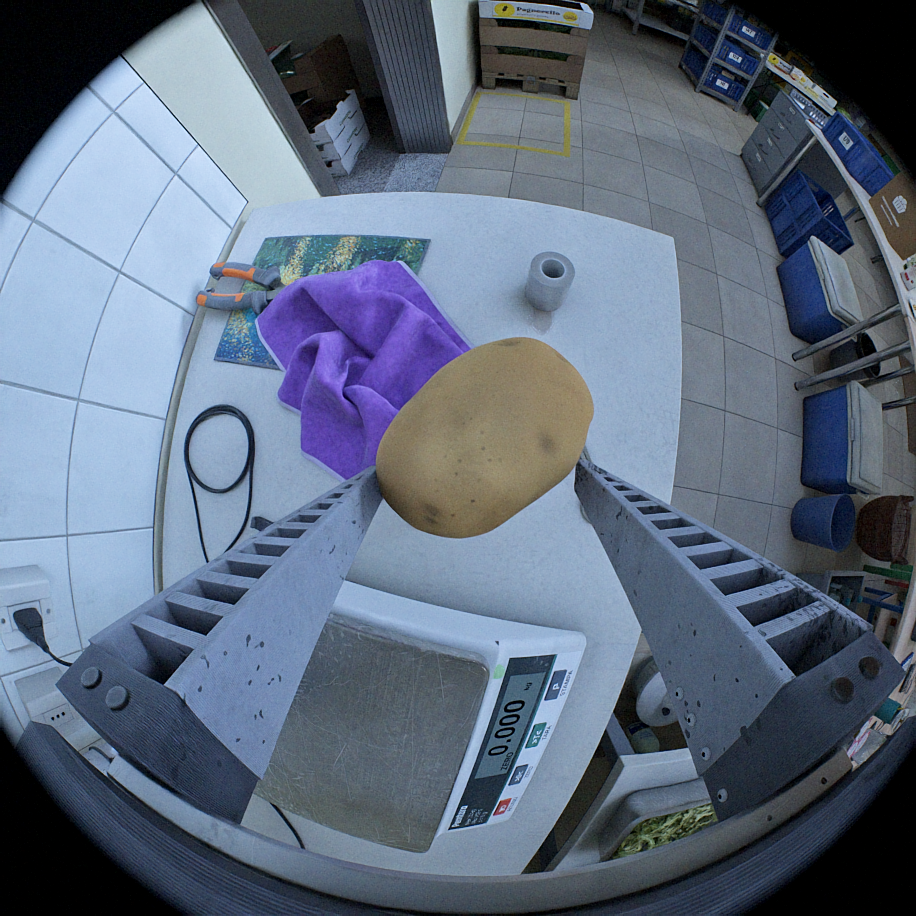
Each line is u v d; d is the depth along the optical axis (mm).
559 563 316
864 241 1068
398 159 1292
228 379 352
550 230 337
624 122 1240
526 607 315
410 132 1146
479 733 244
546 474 107
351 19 631
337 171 1266
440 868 291
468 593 320
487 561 321
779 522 1077
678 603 53
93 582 234
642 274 327
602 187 1215
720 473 1116
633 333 324
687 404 1139
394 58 690
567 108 1264
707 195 1182
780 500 1083
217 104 203
